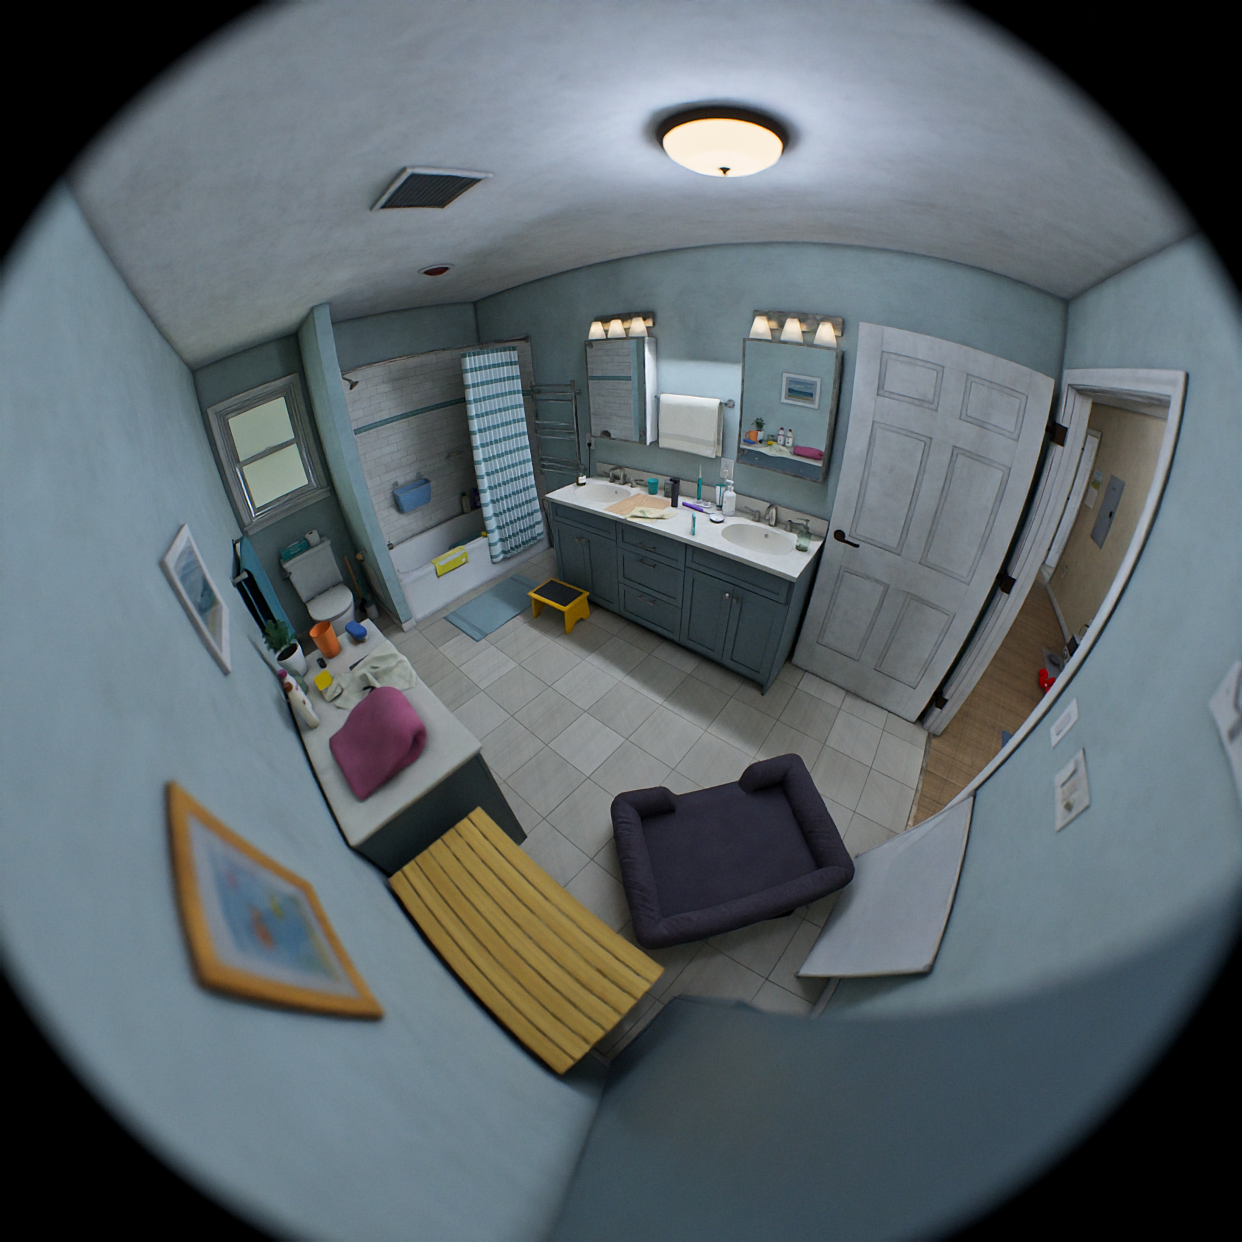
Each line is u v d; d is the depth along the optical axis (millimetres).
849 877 1165
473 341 2995
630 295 1972
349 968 334
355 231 760
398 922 713
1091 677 476
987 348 947
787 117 336
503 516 3205
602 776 1906
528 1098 339
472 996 662
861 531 1733
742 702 2234
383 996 362
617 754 2009
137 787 186
